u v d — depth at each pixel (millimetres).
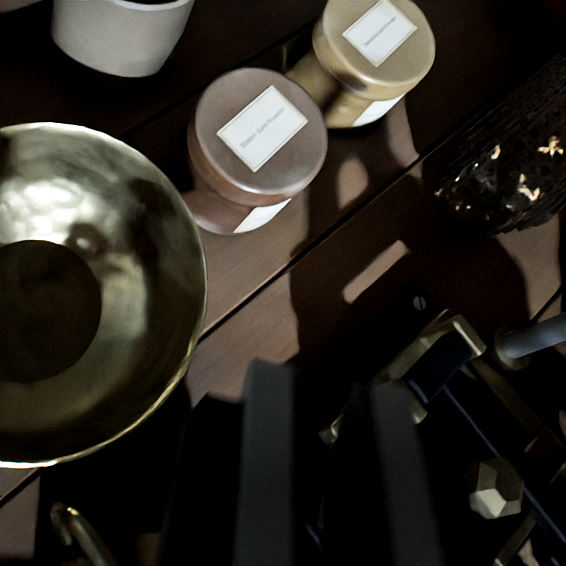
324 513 109
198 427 98
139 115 563
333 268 547
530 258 599
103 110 557
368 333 516
